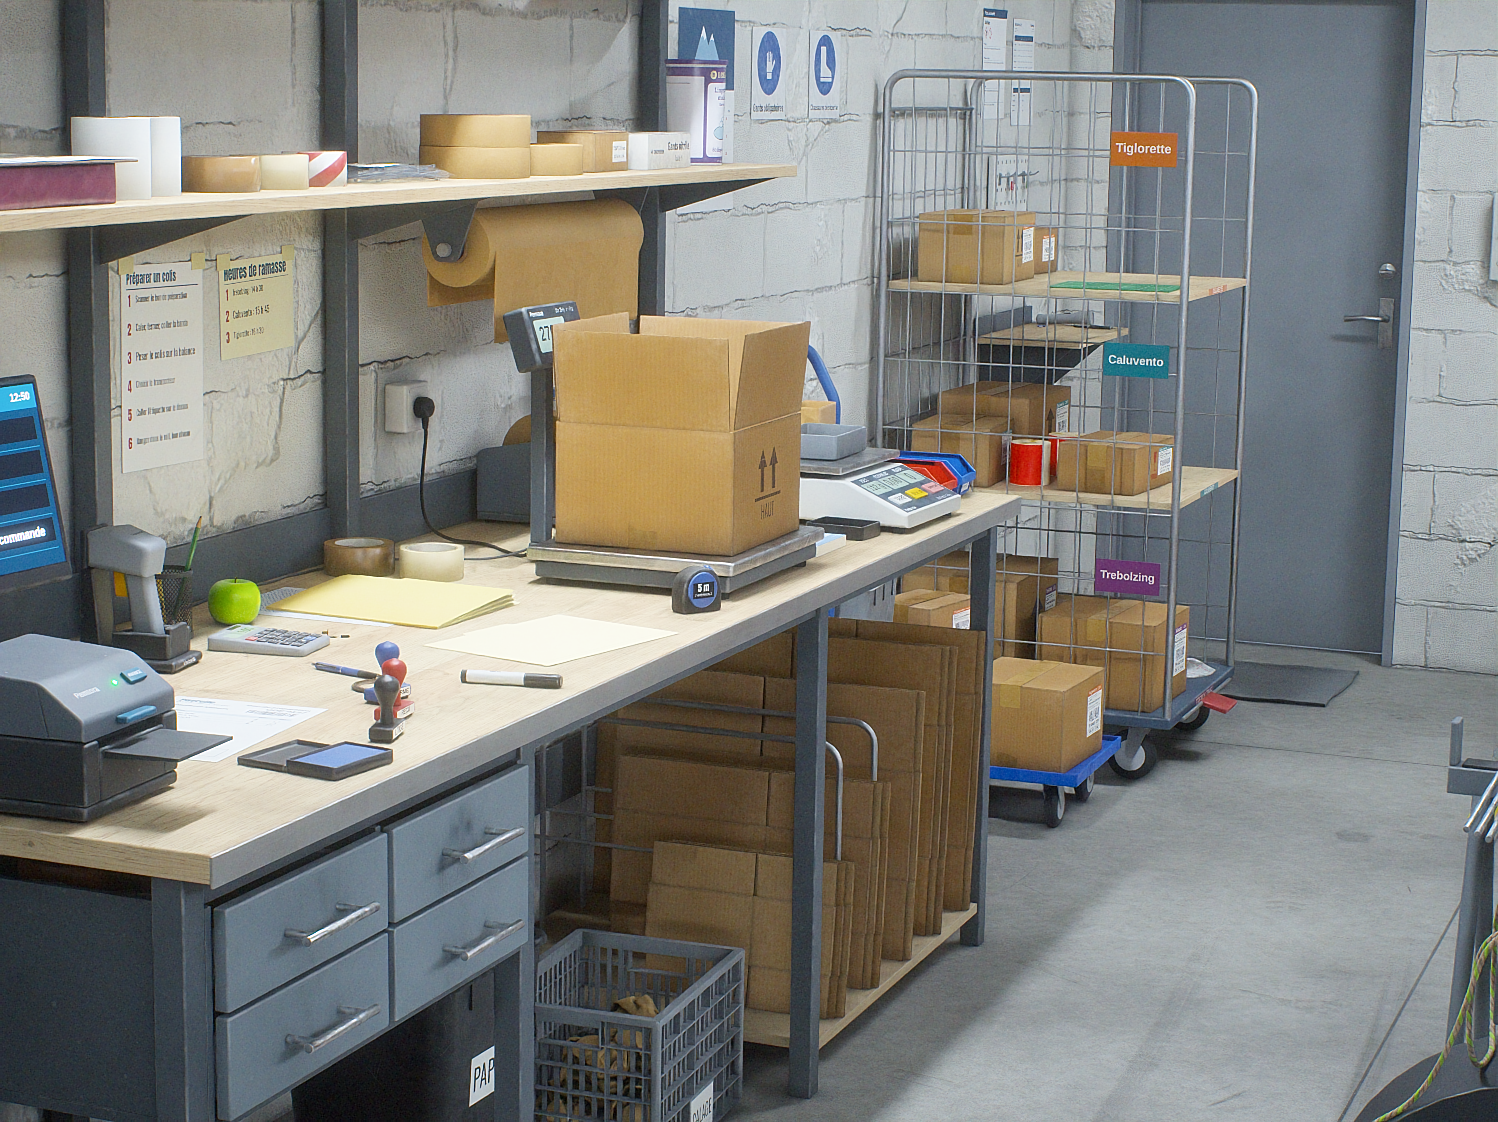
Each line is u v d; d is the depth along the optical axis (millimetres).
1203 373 8616
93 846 2920
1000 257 6898
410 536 4840
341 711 3524
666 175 4964
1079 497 6872
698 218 5935
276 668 3771
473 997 3911
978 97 7655
